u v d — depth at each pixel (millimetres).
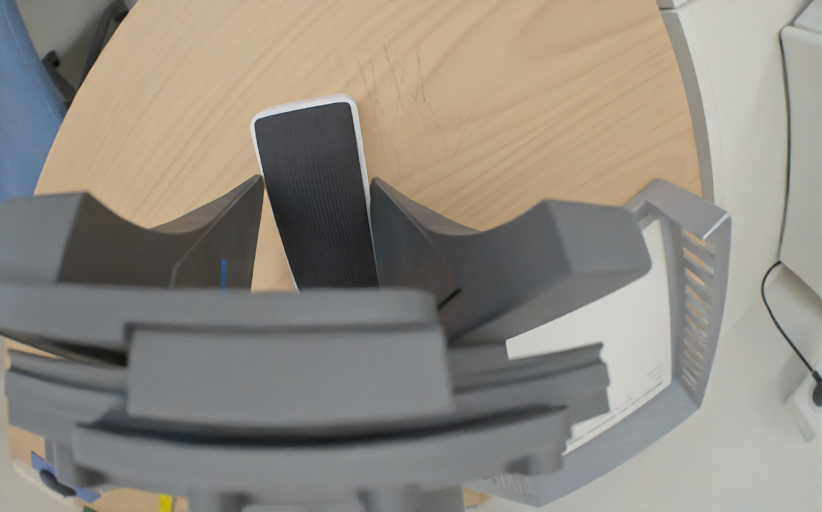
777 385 256
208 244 72
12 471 385
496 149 167
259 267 185
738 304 339
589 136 168
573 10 130
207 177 154
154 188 151
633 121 165
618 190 188
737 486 220
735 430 275
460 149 165
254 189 119
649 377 301
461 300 67
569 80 150
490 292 56
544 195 184
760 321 331
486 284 57
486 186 177
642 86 153
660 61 145
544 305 51
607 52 143
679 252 209
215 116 139
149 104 129
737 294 324
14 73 241
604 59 145
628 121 165
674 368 329
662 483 309
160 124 135
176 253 56
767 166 219
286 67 134
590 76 150
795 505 122
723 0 132
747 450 242
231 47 124
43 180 130
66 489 384
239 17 118
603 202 192
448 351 82
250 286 123
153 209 157
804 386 199
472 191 178
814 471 126
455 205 181
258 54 128
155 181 149
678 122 167
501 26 134
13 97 260
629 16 131
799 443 175
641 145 174
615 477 365
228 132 144
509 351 227
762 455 217
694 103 190
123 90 121
